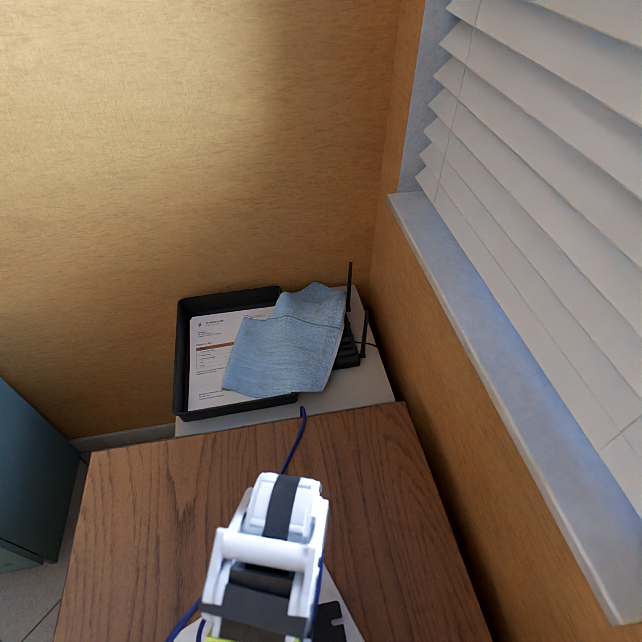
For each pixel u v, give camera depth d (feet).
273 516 1.140
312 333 3.064
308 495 1.184
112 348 3.823
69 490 4.611
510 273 1.736
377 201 3.152
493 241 1.859
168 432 5.041
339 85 2.487
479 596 2.275
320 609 1.856
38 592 4.027
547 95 1.440
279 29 2.223
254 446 2.445
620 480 1.295
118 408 4.546
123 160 2.584
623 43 1.186
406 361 2.999
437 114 2.174
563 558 1.485
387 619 1.879
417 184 2.687
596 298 1.359
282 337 3.054
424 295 2.472
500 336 1.862
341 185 2.994
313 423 2.545
